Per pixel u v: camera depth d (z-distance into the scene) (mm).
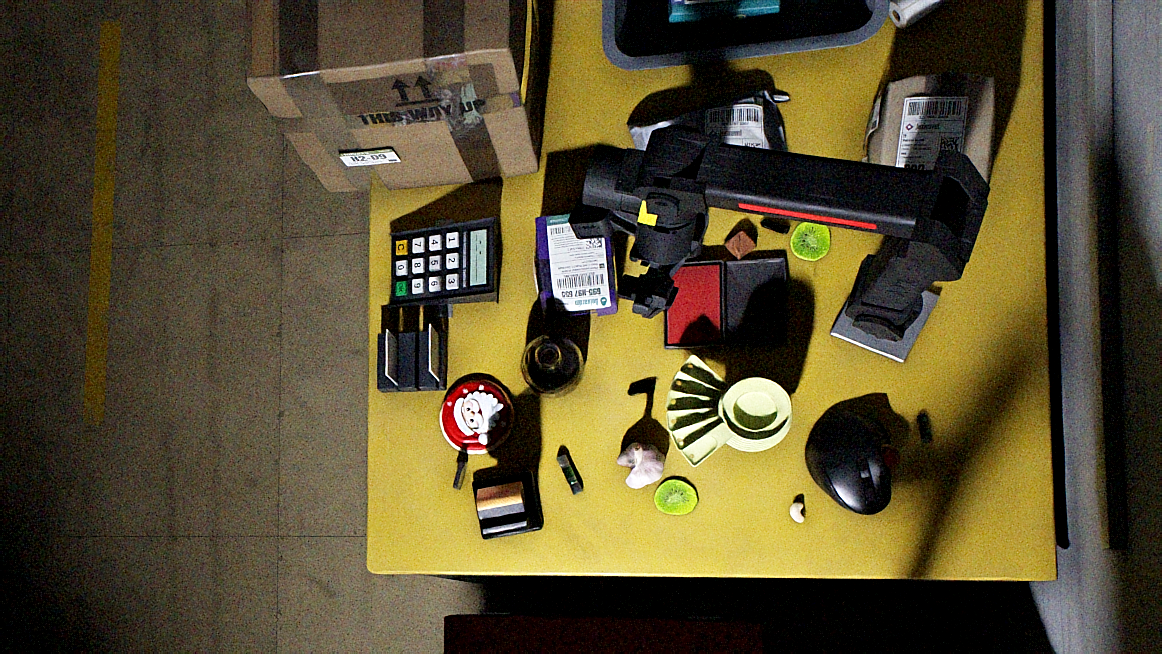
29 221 2799
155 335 2696
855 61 1673
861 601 2291
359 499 2547
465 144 1628
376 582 2522
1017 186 1611
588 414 1718
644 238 1431
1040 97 1614
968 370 1604
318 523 2564
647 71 1741
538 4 1767
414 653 2489
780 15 1698
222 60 2713
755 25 1692
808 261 1664
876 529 1613
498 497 1625
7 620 2724
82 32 2806
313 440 2583
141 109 2753
